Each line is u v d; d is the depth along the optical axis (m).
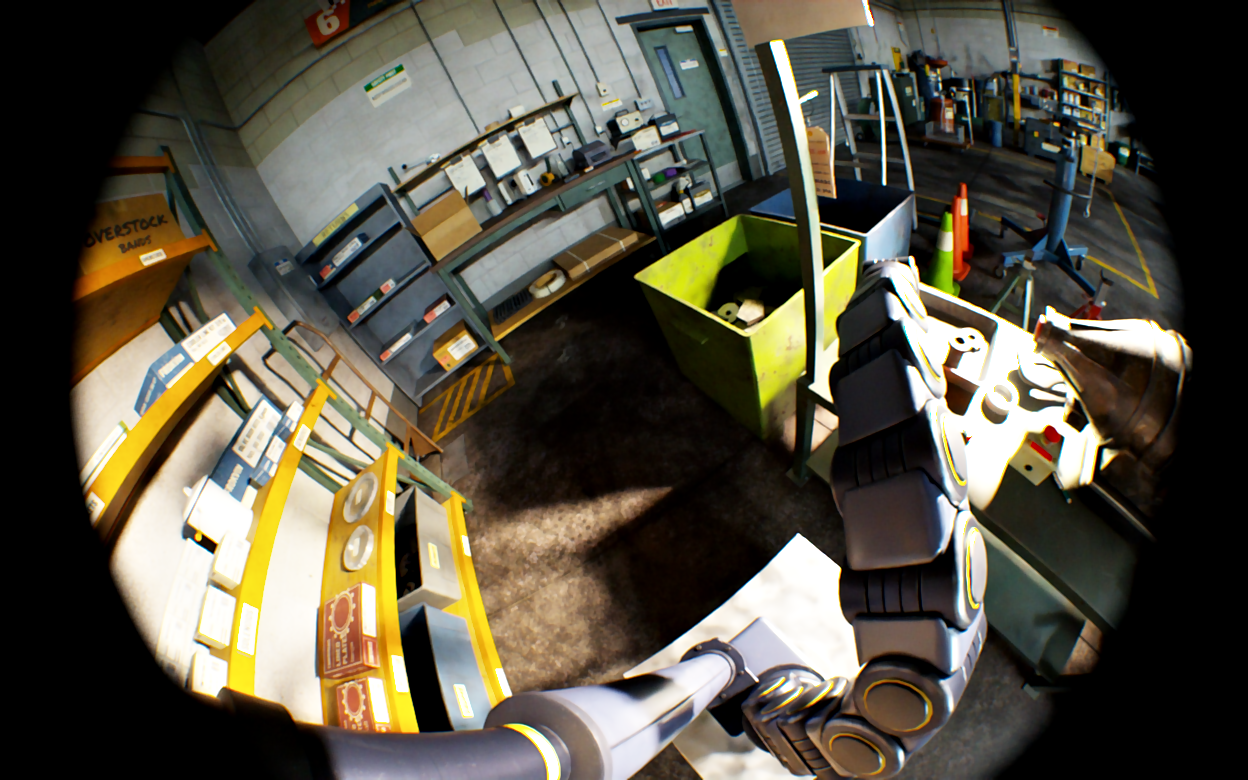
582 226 2.794
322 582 0.675
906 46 3.456
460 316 2.611
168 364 0.261
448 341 2.379
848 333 0.178
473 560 1.224
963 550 0.069
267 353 0.998
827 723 0.084
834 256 0.960
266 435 0.646
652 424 1.460
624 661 0.762
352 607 0.530
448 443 1.927
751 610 0.453
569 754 0.053
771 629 0.300
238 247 0.916
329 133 1.390
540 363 2.172
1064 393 0.307
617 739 0.063
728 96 2.747
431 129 1.810
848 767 0.056
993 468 0.352
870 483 0.115
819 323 0.584
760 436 1.090
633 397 1.626
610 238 2.523
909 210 0.973
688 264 1.256
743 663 0.275
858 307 0.183
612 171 2.039
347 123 1.434
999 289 1.054
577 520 1.232
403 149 1.777
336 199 1.665
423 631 0.823
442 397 2.397
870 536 0.106
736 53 2.428
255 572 0.286
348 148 1.537
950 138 2.515
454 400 2.284
